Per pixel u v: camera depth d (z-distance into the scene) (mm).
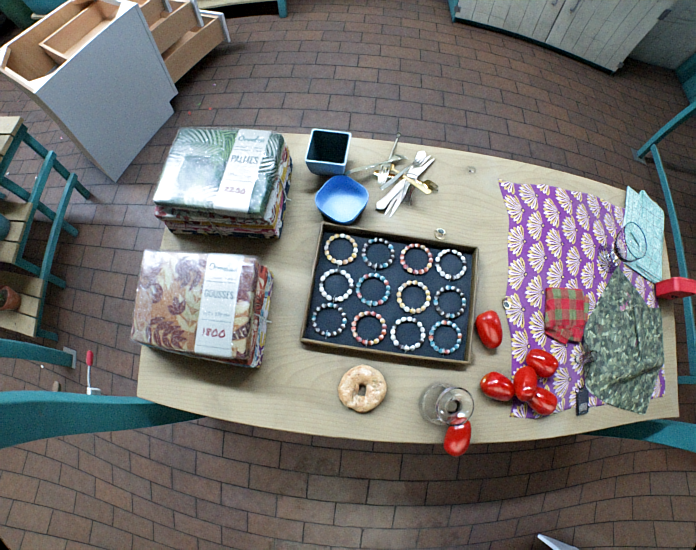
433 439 700
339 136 809
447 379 735
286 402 719
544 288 791
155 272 671
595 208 857
